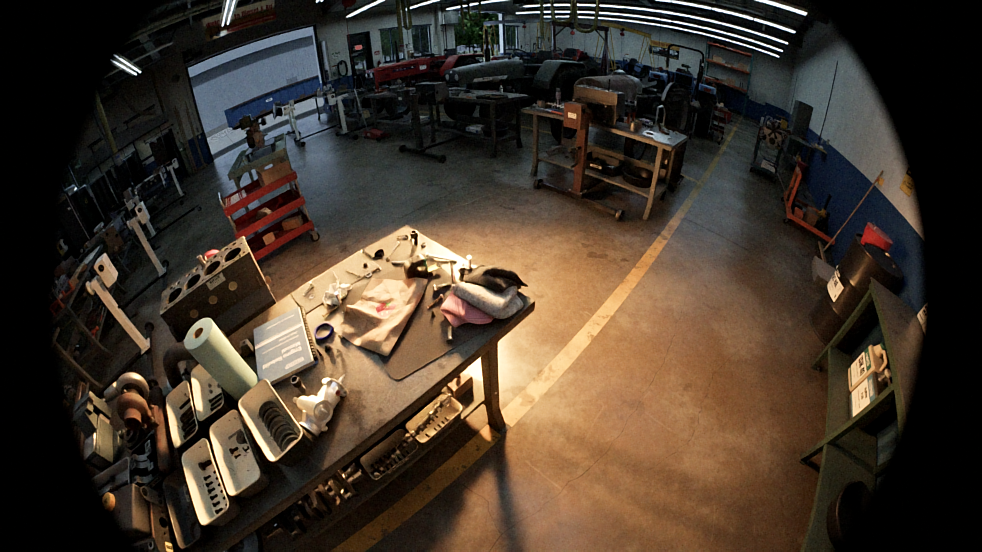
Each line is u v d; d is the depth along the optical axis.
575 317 2.091
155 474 0.485
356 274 1.164
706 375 1.658
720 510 1.045
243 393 0.741
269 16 4.478
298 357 0.870
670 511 1.116
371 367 0.869
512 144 4.711
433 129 4.839
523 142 4.781
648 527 1.081
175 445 0.550
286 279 2.535
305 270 2.611
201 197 4.903
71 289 1.373
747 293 2.146
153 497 0.386
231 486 0.519
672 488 1.203
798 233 2.879
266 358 0.864
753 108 10.648
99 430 0.467
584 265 2.478
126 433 0.537
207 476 0.549
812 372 1.486
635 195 3.379
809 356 1.589
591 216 3.024
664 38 11.859
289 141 6.951
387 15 9.559
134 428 0.452
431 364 0.874
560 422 1.563
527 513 1.220
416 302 1.020
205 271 0.935
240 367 0.731
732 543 0.892
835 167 2.823
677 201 3.306
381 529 1.155
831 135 3.075
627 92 3.801
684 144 3.145
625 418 1.537
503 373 1.810
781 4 2.531
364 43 9.850
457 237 2.826
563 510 1.215
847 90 2.226
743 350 1.747
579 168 2.932
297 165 5.046
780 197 3.692
